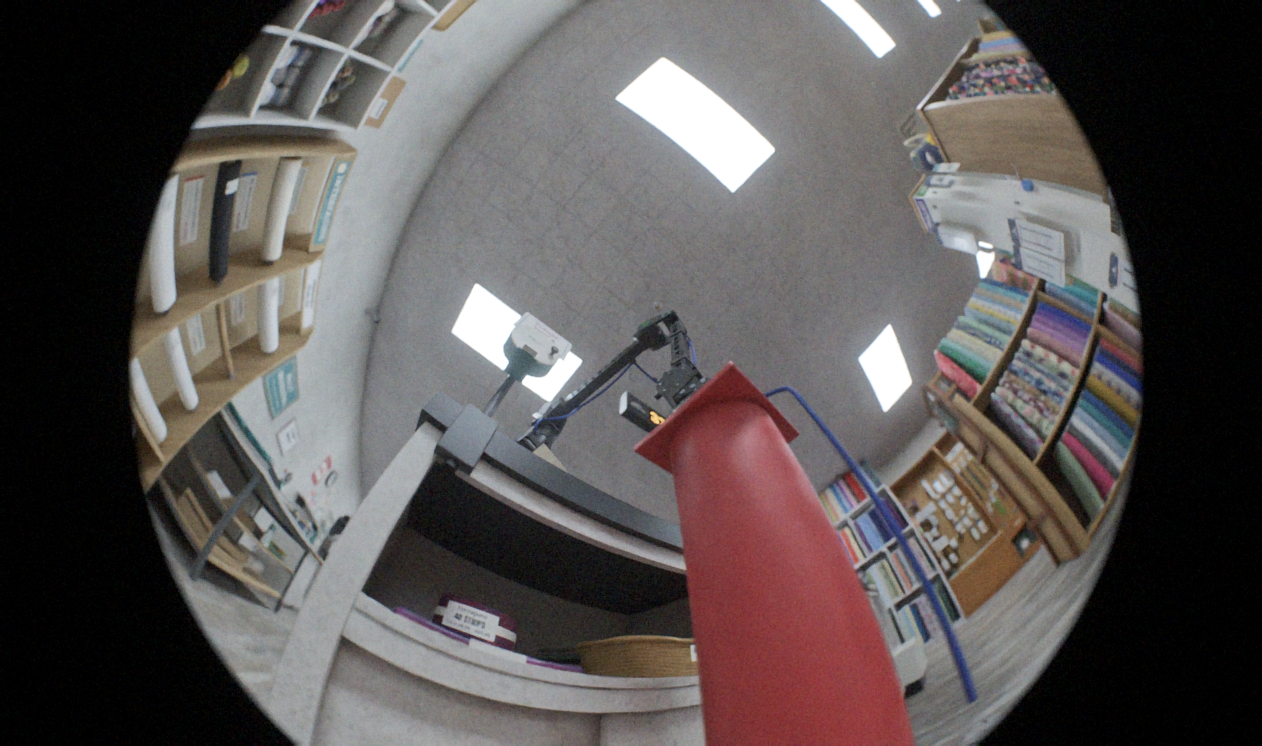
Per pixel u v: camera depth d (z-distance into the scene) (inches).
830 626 4.04
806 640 3.97
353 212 43.86
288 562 35.86
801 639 4.05
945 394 54.39
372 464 128.23
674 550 19.26
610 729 6.28
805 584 5.34
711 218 76.04
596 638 23.25
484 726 4.18
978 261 70.24
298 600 33.35
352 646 3.52
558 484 16.50
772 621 4.84
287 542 40.89
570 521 15.68
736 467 9.87
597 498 17.80
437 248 76.74
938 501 80.16
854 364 98.72
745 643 4.72
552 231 77.30
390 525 8.14
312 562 50.42
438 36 21.80
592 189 71.91
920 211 24.25
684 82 55.13
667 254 81.26
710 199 73.28
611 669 11.14
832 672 2.93
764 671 3.77
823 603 4.68
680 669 11.32
